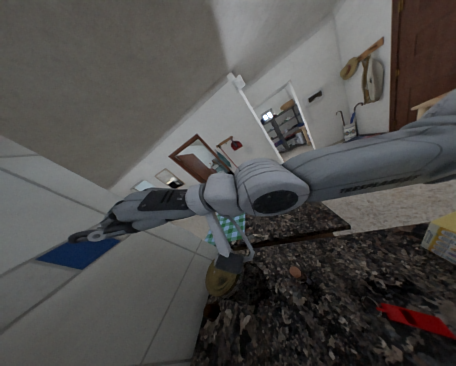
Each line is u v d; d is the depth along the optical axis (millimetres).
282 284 237
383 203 963
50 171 203
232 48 1205
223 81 1579
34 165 193
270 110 4004
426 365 117
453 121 71
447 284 148
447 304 137
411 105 1428
